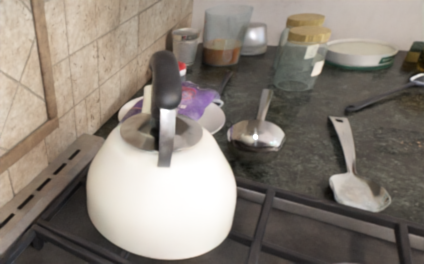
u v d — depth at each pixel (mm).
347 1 837
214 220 359
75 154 661
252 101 729
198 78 875
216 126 639
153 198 358
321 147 563
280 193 447
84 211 537
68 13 532
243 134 515
